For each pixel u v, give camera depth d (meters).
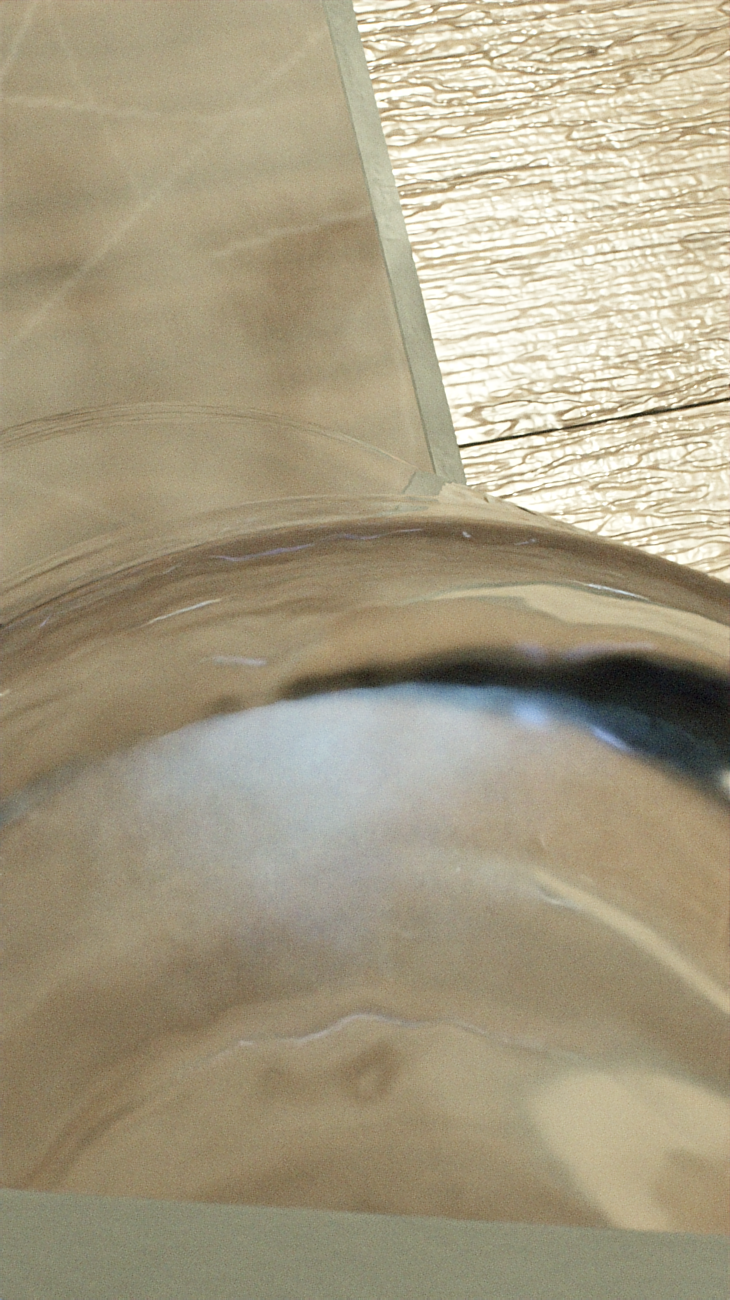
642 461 1.189
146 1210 0.059
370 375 0.331
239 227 0.332
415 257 1.185
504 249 1.196
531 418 1.180
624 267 1.209
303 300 0.331
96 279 0.325
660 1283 0.057
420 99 1.204
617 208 1.215
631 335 1.202
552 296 1.197
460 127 1.205
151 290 0.327
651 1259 0.058
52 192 0.327
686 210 1.224
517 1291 0.057
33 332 0.322
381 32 1.207
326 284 0.333
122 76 0.332
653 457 1.191
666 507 1.186
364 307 0.333
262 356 0.328
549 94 1.220
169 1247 0.057
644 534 1.181
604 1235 0.059
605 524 1.177
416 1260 0.057
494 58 1.218
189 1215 0.059
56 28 0.332
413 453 0.330
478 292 1.188
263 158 0.335
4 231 0.324
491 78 1.215
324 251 0.334
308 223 0.334
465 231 1.194
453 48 1.214
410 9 1.213
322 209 0.335
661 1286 0.057
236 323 0.328
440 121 1.204
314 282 0.332
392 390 0.331
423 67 1.208
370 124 0.340
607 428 1.188
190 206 0.331
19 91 0.329
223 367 0.327
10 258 0.323
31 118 0.328
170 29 0.336
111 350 0.324
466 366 1.179
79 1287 0.055
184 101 0.334
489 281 1.191
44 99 0.329
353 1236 0.058
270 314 0.330
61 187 0.327
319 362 0.330
